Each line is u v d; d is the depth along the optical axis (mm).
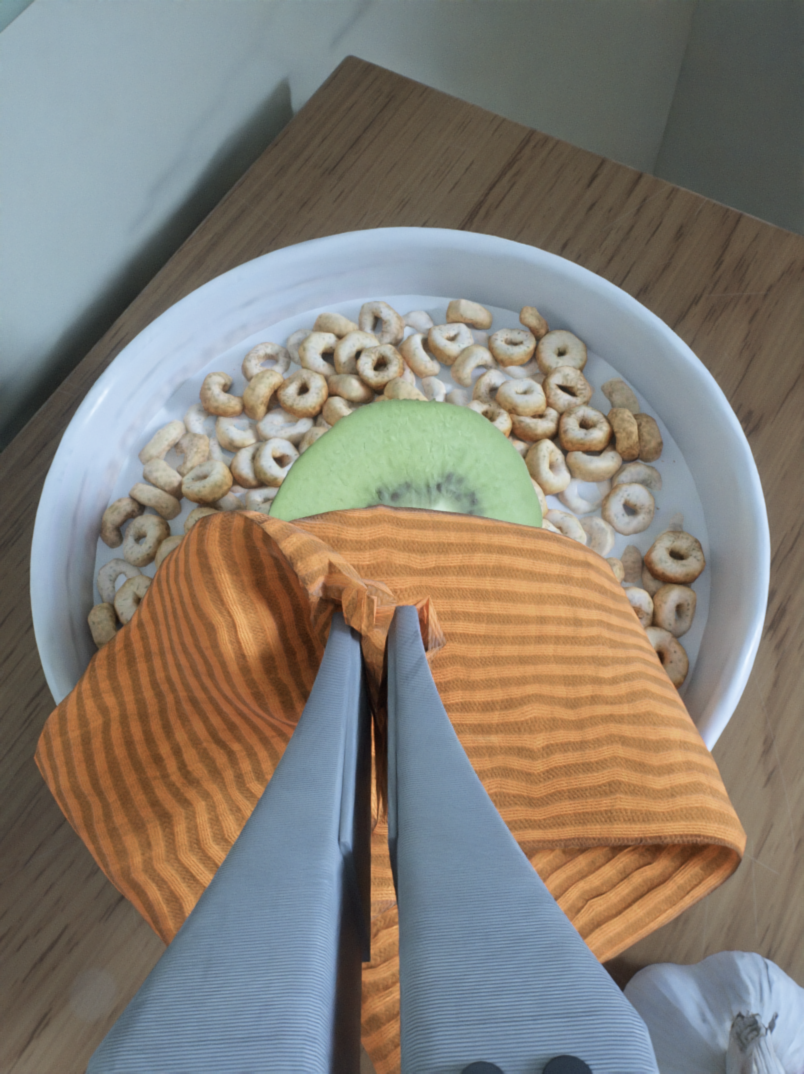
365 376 229
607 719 165
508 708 167
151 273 352
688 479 221
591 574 181
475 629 170
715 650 197
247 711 159
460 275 239
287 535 141
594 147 794
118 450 230
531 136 325
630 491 214
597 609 176
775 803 232
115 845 162
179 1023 84
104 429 224
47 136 277
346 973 99
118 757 164
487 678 168
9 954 230
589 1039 78
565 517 215
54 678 193
